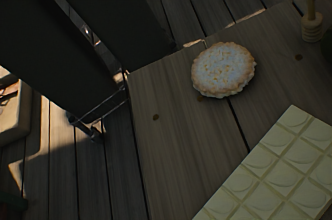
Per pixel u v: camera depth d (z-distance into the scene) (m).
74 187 1.356
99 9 0.996
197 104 0.351
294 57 0.334
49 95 1.137
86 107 1.254
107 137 1.421
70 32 1.086
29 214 1.377
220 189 0.288
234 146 0.311
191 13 1.609
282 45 0.347
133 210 1.199
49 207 1.354
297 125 0.289
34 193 1.424
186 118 0.348
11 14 0.881
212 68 0.347
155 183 0.324
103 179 1.319
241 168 0.290
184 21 1.599
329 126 0.278
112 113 1.481
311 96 0.306
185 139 0.335
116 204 1.239
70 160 1.439
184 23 1.592
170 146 0.338
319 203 0.250
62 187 1.381
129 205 1.215
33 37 0.955
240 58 0.341
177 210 0.301
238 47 0.348
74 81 1.139
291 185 0.266
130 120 1.420
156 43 1.203
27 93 1.733
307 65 0.323
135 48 1.168
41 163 1.498
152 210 0.311
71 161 1.433
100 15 1.012
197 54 0.387
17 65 0.996
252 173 0.287
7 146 1.647
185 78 0.376
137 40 1.147
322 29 0.328
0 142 1.624
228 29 0.388
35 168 1.497
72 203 1.320
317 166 0.266
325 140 0.273
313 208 0.252
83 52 1.103
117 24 1.062
